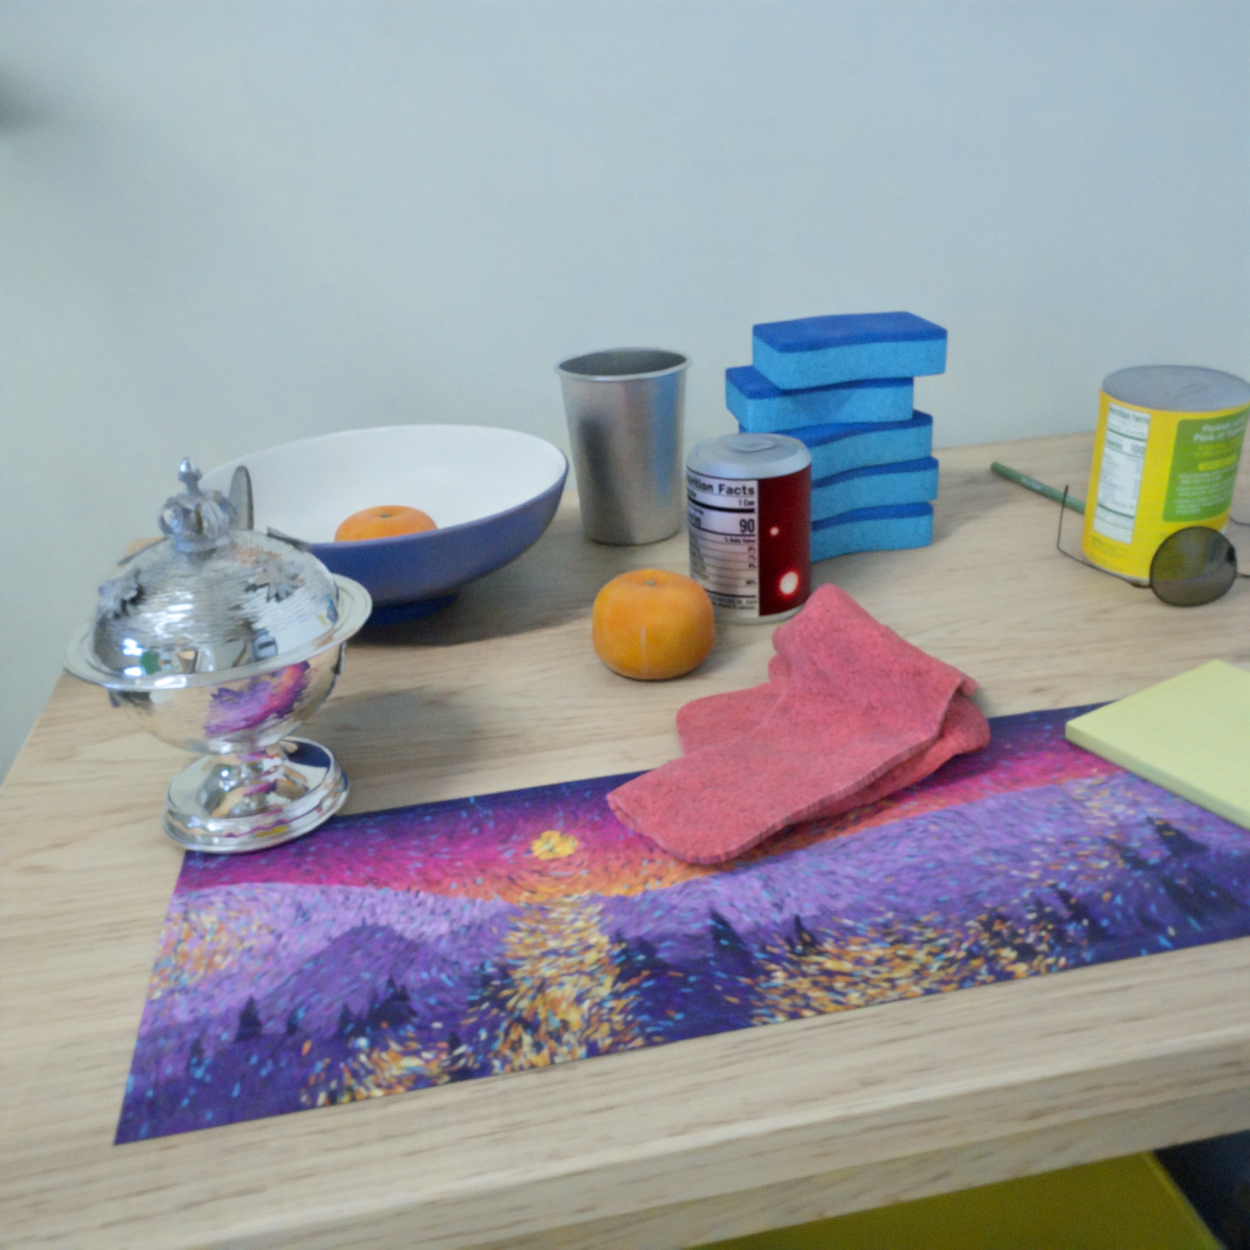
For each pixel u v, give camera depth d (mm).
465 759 538
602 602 593
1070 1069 357
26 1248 319
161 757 555
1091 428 962
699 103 808
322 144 775
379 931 430
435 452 778
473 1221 335
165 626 434
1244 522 748
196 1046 382
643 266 844
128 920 445
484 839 479
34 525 836
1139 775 490
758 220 847
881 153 844
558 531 804
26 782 541
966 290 896
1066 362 935
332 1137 347
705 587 652
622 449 738
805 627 509
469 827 487
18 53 724
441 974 407
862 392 701
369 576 597
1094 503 684
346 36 753
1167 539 632
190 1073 372
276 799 485
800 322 723
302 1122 353
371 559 590
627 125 805
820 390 700
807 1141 347
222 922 440
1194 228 911
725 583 642
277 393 831
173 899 454
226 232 785
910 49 820
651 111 805
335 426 848
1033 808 476
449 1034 381
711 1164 343
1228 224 914
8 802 527
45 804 523
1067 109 857
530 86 784
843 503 721
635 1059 368
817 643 507
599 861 461
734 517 624
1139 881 431
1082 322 924
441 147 789
